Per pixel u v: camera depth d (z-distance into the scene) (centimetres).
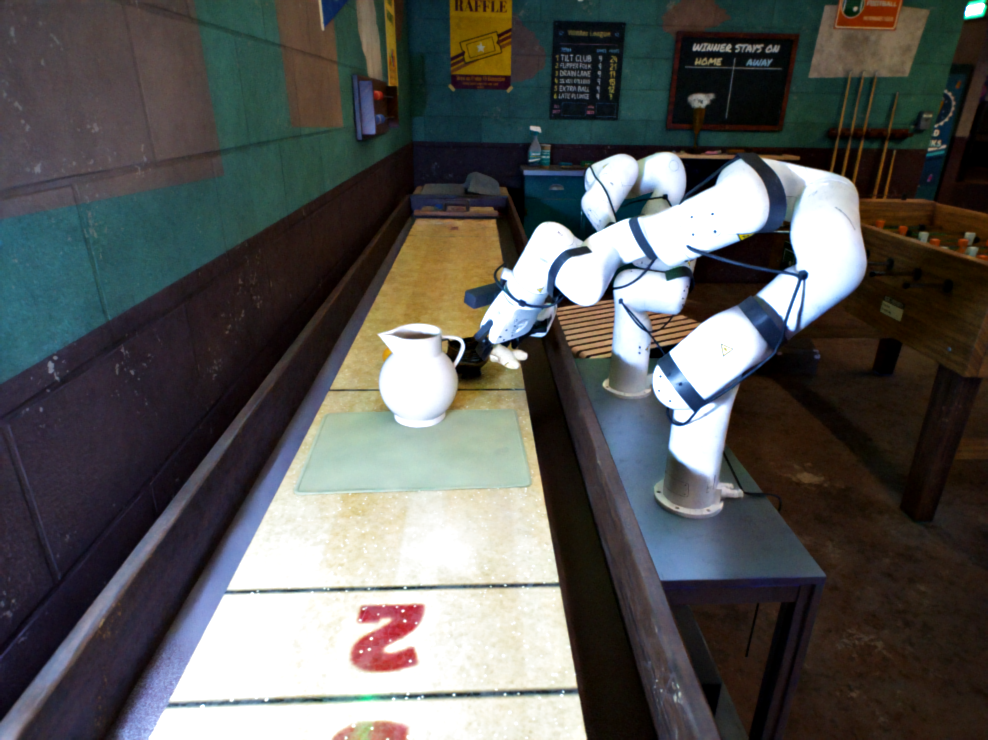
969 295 191.3
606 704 69.5
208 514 89.8
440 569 78.7
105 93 78.1
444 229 290.7
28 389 64.5
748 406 300.2
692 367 95.4
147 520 87.5
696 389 96.4
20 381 63.4
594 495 98.8
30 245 64.9
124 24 82.4
